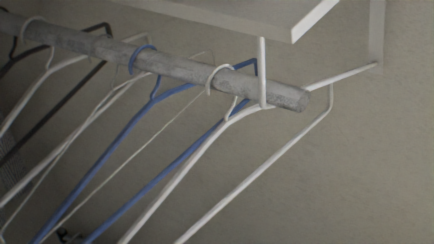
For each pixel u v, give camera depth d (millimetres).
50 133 1573
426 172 1162
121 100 1387
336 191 1287
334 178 1267
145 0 720
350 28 1043
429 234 1255
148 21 1214
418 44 1011
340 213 1322
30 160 1688
